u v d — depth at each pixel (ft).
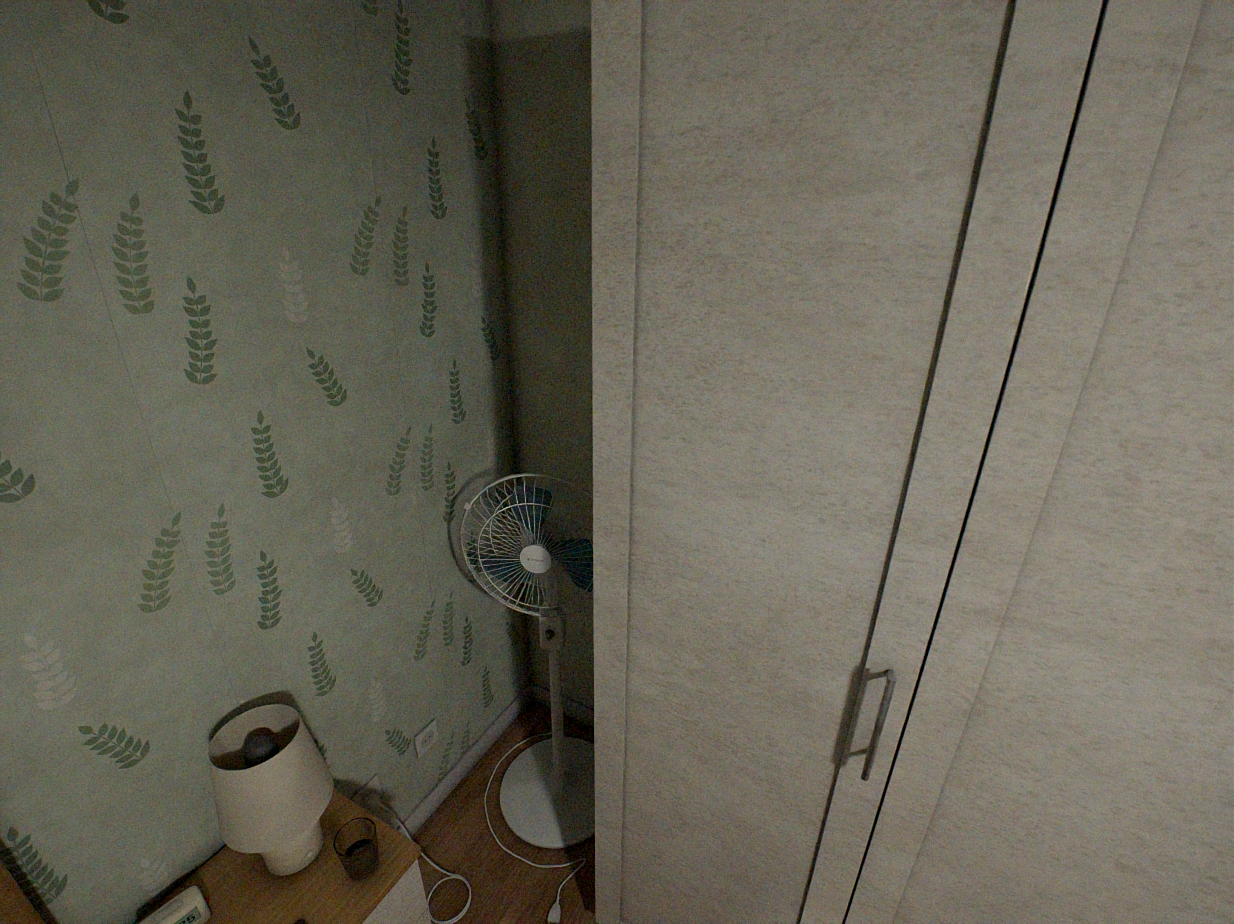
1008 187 1.835
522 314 5.328
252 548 3.586
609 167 2.439
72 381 2.620
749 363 2.474
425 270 4.417
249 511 3.523
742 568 2.847
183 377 3.046
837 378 2.322
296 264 3.489
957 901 2.926
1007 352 1.993
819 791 3.106
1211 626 1.996
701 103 2.205
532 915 4.935
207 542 3.326
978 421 2.111
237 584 3.540
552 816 5.694
